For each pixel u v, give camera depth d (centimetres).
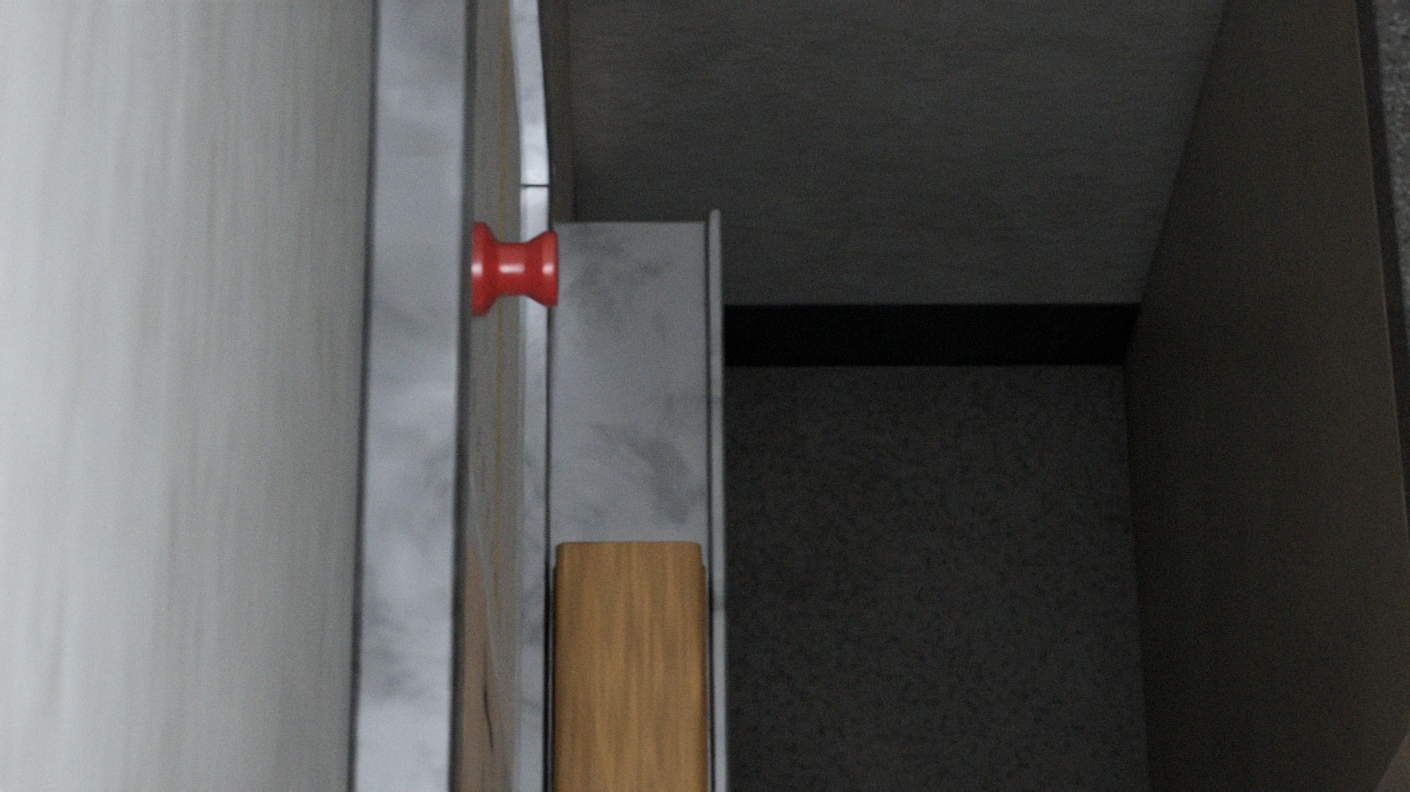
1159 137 229.0
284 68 49.0
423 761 58.6
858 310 251.5
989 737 248.4
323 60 54.9
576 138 228.1
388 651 59.4
